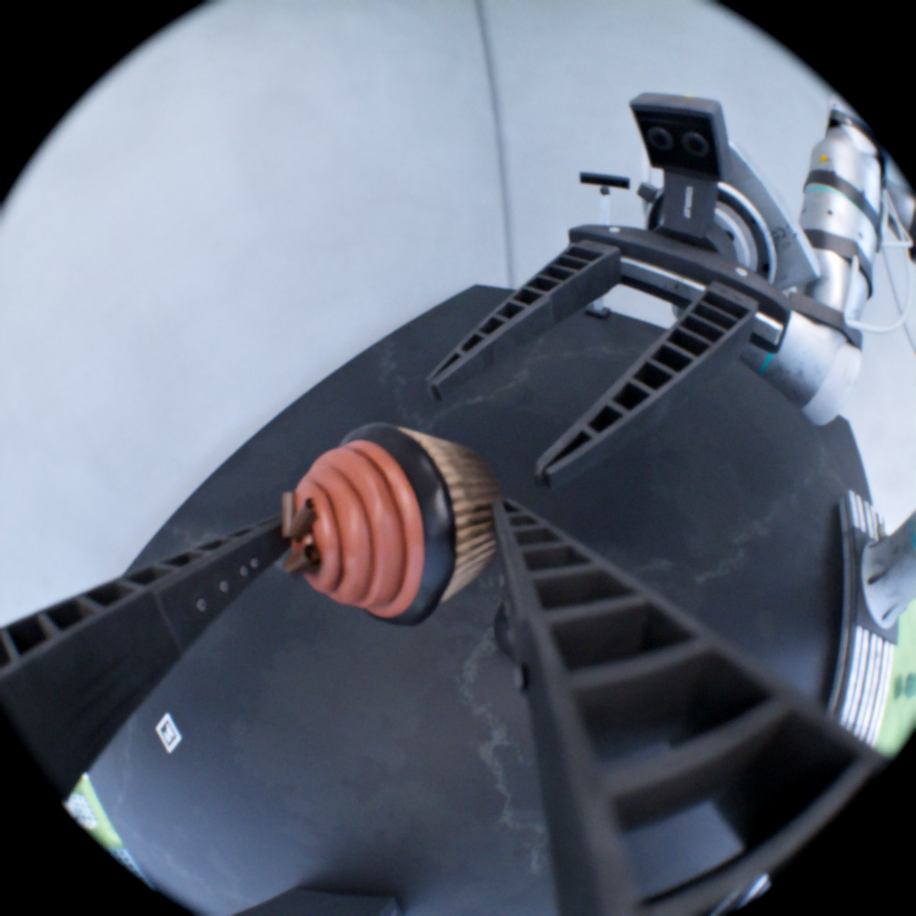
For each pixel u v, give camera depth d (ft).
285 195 1.602
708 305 0.307
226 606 0.195
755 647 0.797
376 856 0.482
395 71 1.370
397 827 0.585
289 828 0.520
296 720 0.867
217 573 0.194
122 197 0.655
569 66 1.486
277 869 0.336
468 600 1.177
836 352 0.436
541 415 1.802
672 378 0.281
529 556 0.188
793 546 1.015
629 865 0.338
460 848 0.520
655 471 1.457
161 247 1.106
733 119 0.988
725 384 1.857
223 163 1.086
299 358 2.427
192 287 1.441
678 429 1.621
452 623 1.122
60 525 0.977
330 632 1.122
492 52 1.640
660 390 0.274
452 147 2.400
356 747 0.810
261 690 0.939
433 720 0.881
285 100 1.037
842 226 0.261
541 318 0.418
